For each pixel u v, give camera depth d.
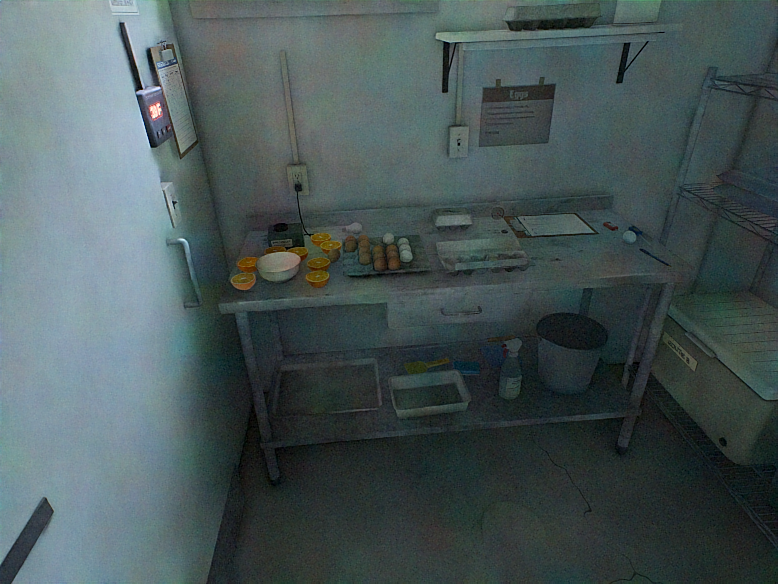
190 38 1.694
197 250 1.727
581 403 1.986
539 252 1.761
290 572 1.684
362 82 1.810
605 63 1.858
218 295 1.946
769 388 1.482
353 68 1.784
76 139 0.915
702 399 1.773
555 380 2.006
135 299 1.101
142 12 1.412
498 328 2.424
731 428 1.648
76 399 0.855
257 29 1.698
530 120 1.934
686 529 1.787
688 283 2.394
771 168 1.606
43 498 0.756
